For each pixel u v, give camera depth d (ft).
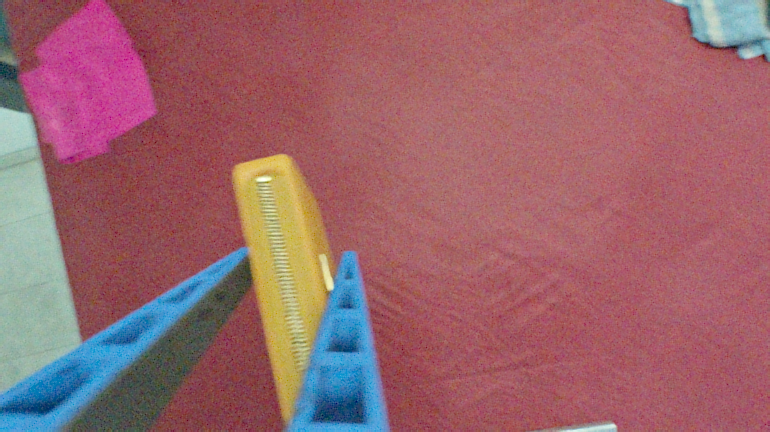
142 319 0.229
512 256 1.375
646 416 1.350
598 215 1.338
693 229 1.307
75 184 1.543
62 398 0.181
